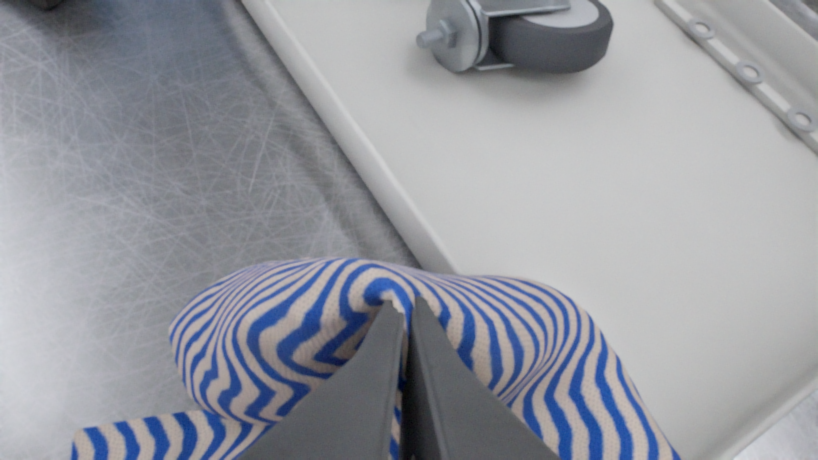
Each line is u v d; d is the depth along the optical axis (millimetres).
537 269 314
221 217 314
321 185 331
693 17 437
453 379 91
